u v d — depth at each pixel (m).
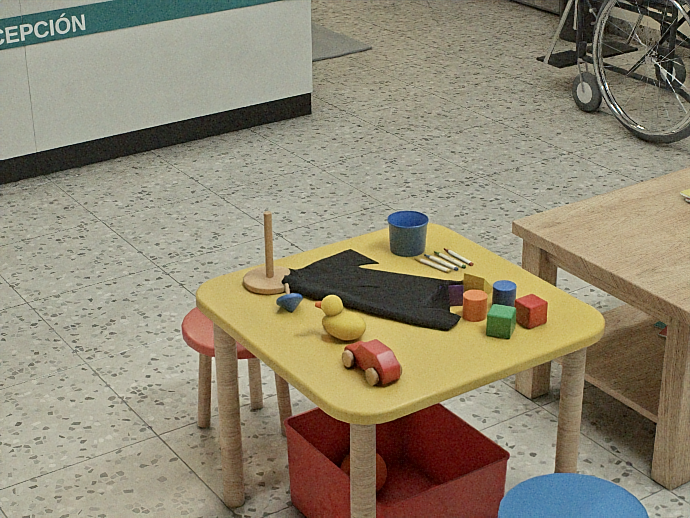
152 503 2.746
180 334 3.416
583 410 3.059
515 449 2.916
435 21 6.159
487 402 3.096
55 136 4.402
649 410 2.795
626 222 2.953
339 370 2.252
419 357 2.290
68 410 3.081
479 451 2.627
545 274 2.976
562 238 2.878
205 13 4.552
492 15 6.249
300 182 4.355
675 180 3.177
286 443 2.948
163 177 4.409
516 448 2.919
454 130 4.799
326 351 2.312
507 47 5.760
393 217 2.687
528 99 5.112
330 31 5.979
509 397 3.116
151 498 2.762
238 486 2.711
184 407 3.089
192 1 4.507
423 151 4.606
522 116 4.931
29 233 4.004
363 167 4.473
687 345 2.616
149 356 3.311
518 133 4.764
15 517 2.704
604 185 4.307
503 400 3.104
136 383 3.191
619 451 2.904
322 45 5.785
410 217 2.699
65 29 4.281
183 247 3.901
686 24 5.563
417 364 2.268
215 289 2.536
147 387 3.174
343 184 4.336
